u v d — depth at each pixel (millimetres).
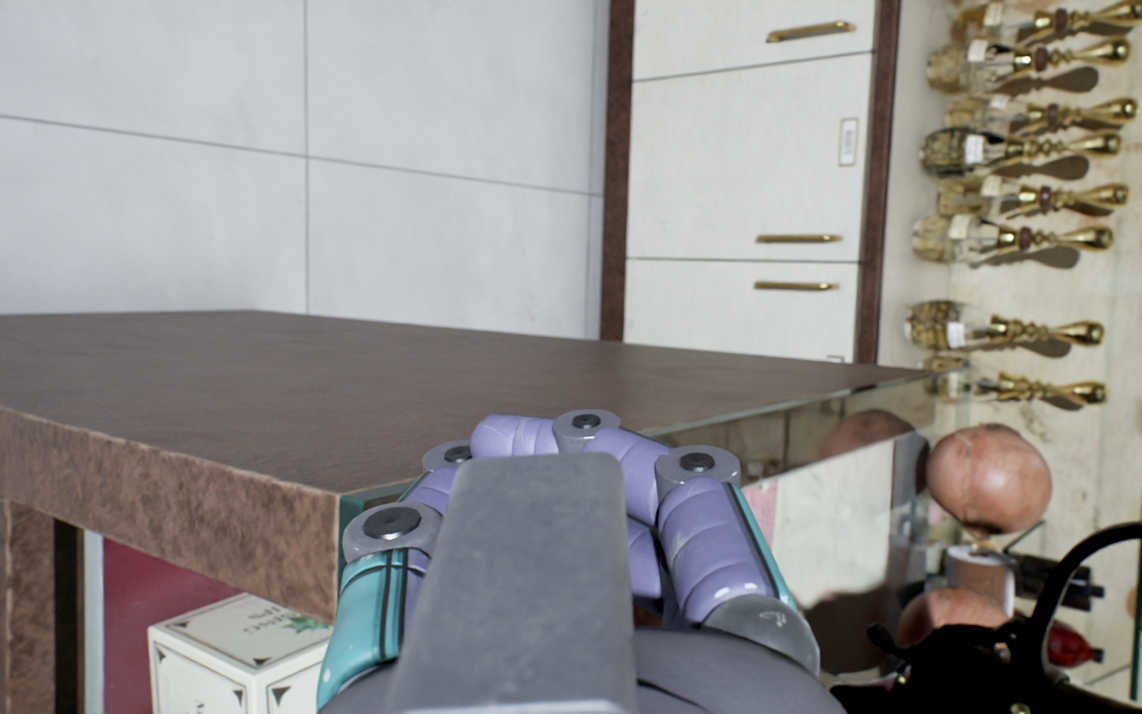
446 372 585
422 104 1400
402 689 54
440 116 1429
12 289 992
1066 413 1513
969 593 595
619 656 56
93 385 487
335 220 1294
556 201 1654
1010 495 591
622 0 1710
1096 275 1478
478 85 1486
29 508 422
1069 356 1506
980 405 1590
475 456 148
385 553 124
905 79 1375
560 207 1664
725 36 1536
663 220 1625
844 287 1433
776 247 1498
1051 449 1529
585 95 1695
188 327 881
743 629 96
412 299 1412
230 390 482
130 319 961
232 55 1162
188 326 893
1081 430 1501
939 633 426
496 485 75
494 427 147
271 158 1212
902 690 417
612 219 1747
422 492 141
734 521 114
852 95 1413
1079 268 1491
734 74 1529
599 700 52
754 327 1529
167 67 1101
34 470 396
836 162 1432
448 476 145
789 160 1478
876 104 1347
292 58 1226
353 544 128
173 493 330
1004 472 592
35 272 1007
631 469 133
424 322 1434
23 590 423
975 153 1383
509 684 54
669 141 1610
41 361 584
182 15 1110
